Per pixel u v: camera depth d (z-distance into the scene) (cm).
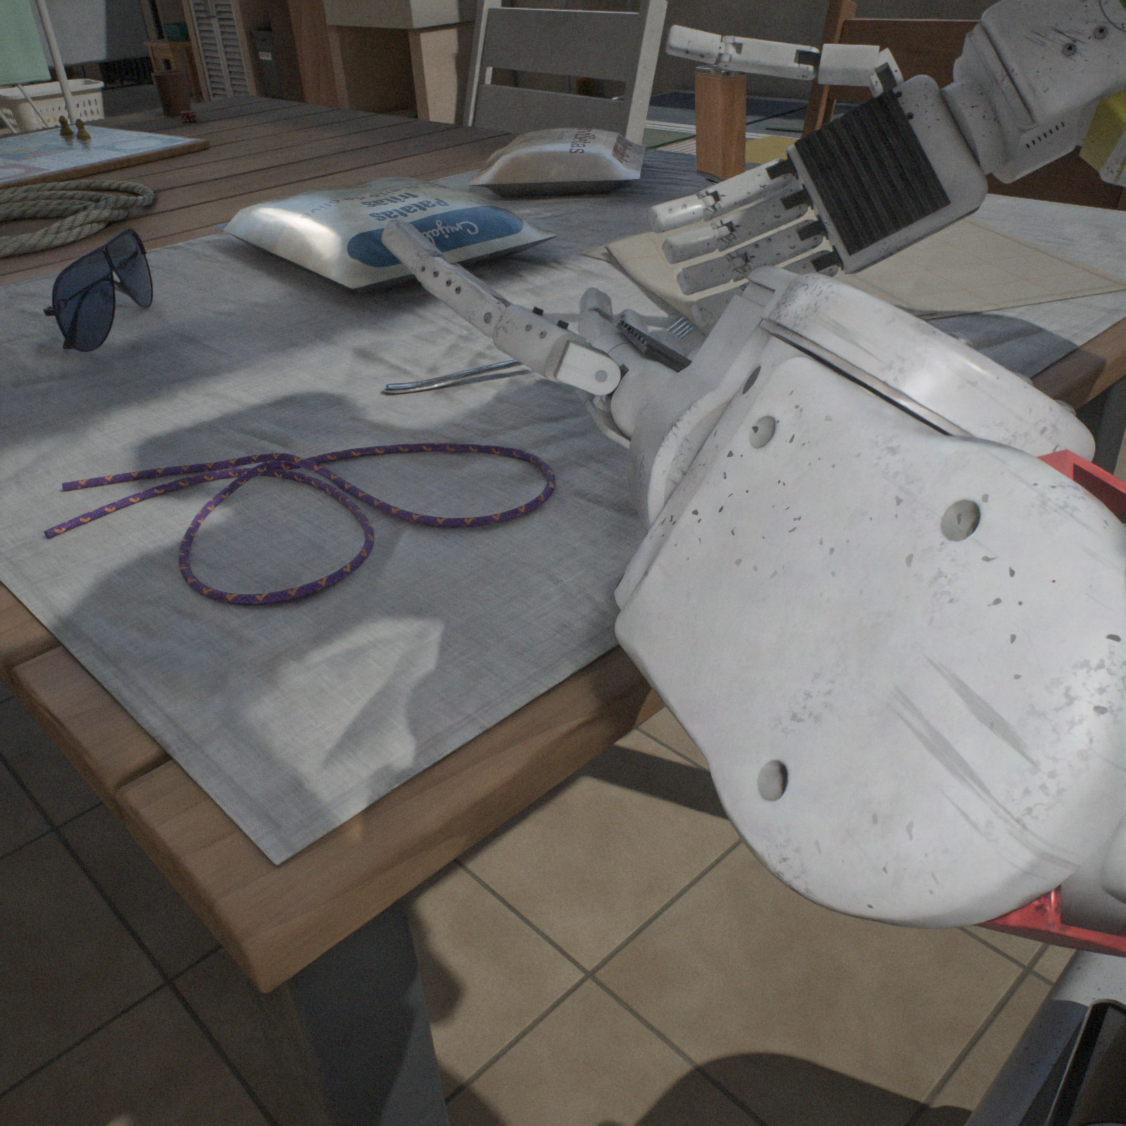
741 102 93.6
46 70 377.2
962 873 14.9
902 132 56.4
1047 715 14.5
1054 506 15.5
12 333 77.9
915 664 16.5
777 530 19.9
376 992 46.1
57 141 143.4
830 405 19.9
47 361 72.3
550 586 44.8
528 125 173.3
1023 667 15.0
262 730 37.8
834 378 20.4
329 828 33.6
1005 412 21.6
